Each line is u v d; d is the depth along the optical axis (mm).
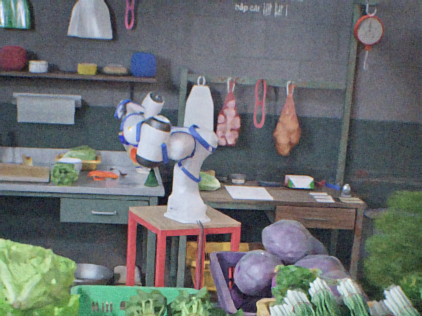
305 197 5149
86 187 4842
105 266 5626
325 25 5320
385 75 5442
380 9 5322
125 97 5332
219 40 5287
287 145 5364
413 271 3337
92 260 5606
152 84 5325
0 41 5167
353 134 5531
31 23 5155
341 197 5210
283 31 5307
